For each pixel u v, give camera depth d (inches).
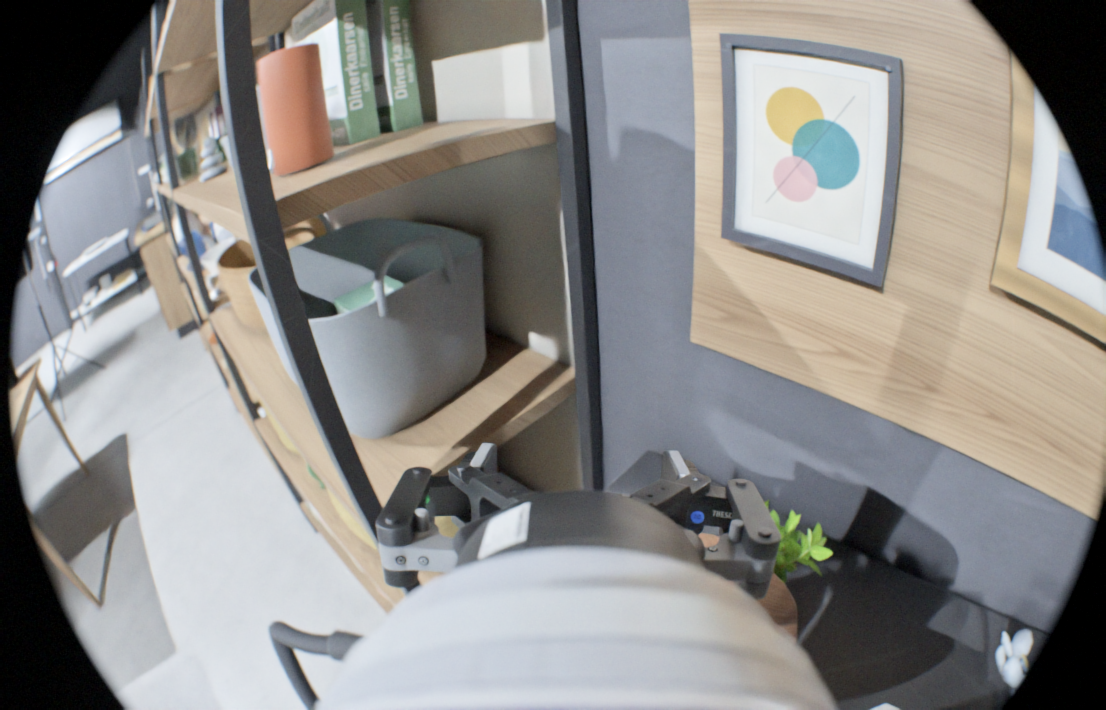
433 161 17.50
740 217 17.16
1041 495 12.56
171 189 36.42
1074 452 10.32
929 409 15.23
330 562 58.38
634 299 24.63
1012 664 11.33
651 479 26.37
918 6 8.53
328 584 55.41
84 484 67.79
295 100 16.07
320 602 53.00
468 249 27.68
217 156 29.17
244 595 52.57
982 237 11.16
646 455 27.89
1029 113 7.29
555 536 4.31
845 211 14.17
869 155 12.55
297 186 14.96
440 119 27.21
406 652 2.32
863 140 12.43
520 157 24.59
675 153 19.07
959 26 7.88
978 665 13.12
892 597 17.94
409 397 24.93
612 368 28.12
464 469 8.31
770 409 21.93
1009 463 12.99
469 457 9.59
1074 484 10.48
